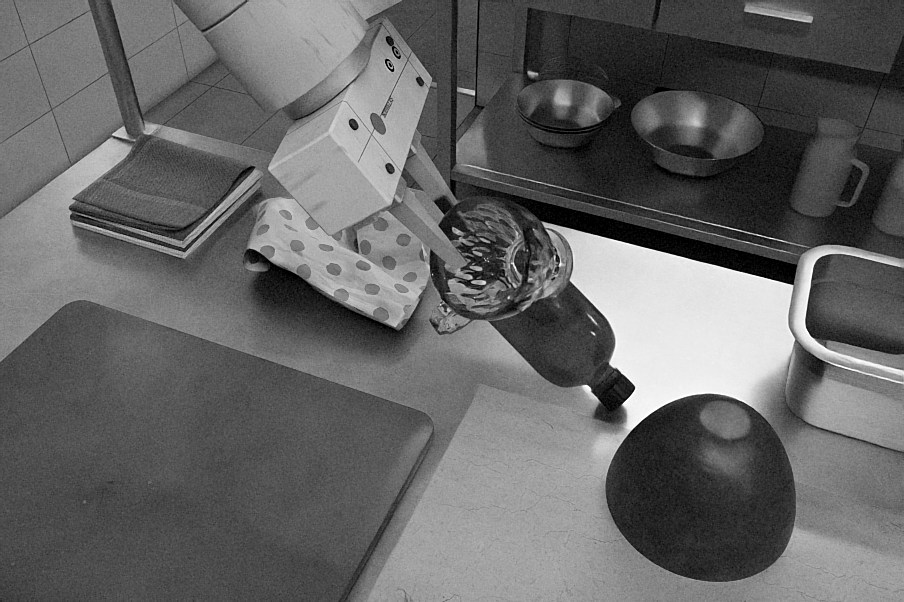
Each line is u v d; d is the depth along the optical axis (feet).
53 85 7.981
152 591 1.994
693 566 2.051
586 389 2.540
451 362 2.615
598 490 2.267
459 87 9.787
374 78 1.538
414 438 2.338
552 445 2.376
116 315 2.685
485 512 2.212
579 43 8.545
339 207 1.446
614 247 3.042
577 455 2.352
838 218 6.914
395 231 2.905
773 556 2.081
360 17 1.471
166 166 3.221
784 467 2.050
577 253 3.014
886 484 2.298
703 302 2.831
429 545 2.139
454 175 7.381
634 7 5.728
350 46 1.427
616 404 2.409
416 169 1.711
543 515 2.208
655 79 8.474
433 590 2.048
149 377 2.492
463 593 2.044
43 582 2.007
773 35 5.490
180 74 9.654
